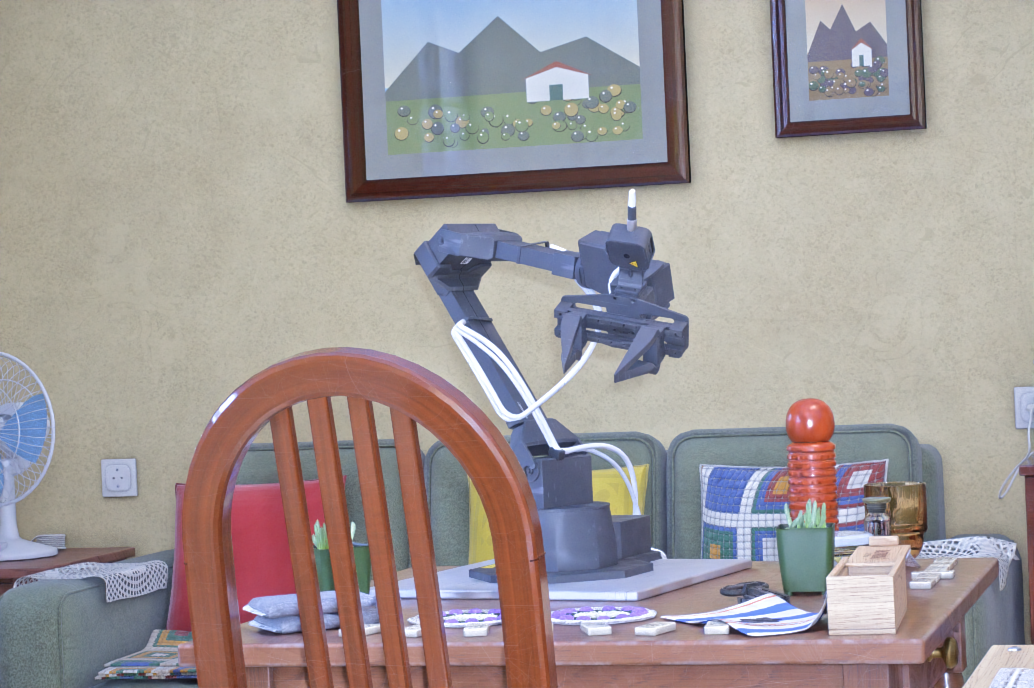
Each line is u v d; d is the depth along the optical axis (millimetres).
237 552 5021
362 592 2799
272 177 5438
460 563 5017
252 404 2138
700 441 4938
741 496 4772
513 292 5295
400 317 5365
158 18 5503
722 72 5162
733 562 3081
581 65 5225
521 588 2095
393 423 2109
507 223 5295
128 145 5529
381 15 5343
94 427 5566
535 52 5252
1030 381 5005
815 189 5115
